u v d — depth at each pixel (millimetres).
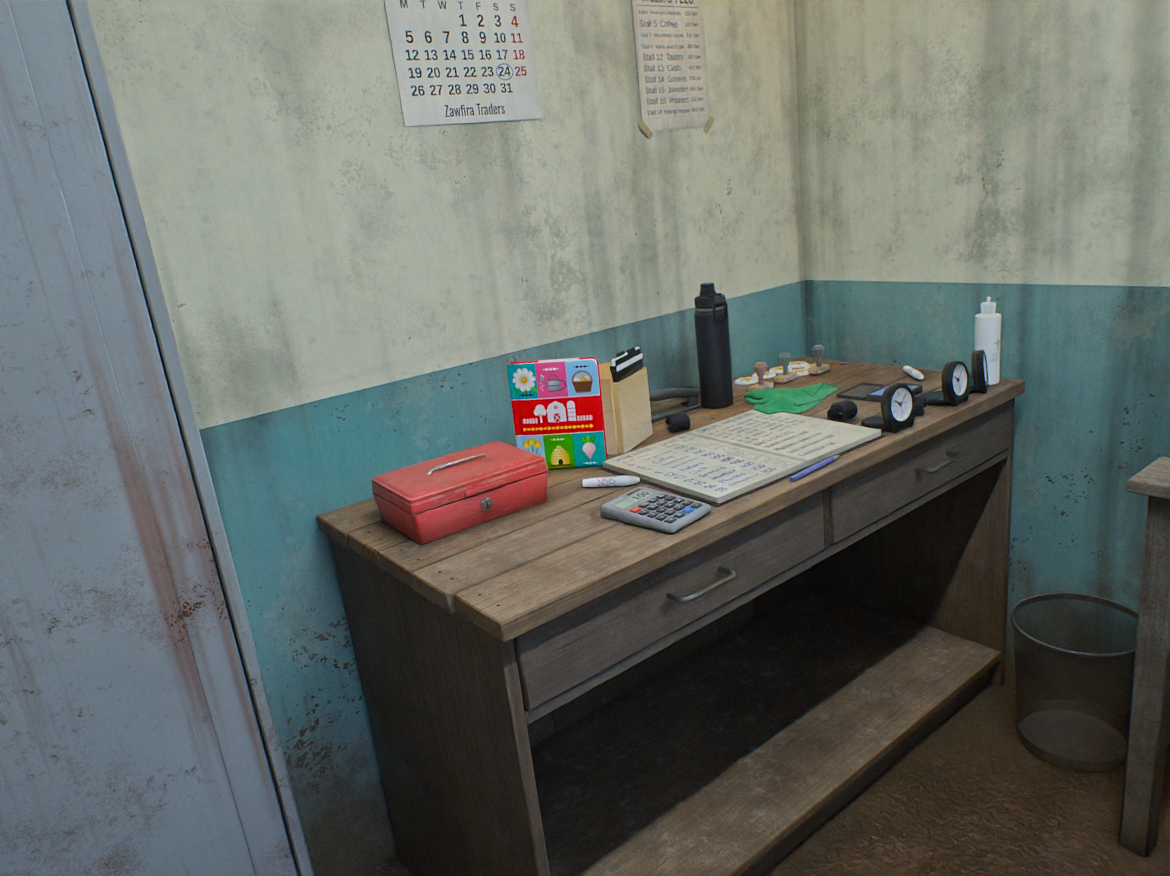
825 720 1852
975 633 2070
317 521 1507
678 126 1910
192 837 1066
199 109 1307
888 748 1757
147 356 948
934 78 1867
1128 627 1802
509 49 1615
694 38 1897
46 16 842
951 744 1883
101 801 992
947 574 2087
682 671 2095
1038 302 1823
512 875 1269
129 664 987
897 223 2028
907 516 2131
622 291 1891
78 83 867
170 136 1288
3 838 935
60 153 868
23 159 848
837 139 2091
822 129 2116
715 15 1929
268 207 1393
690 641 2158
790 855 1633
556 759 1827
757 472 1427
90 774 980
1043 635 2021
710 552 1302
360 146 1472
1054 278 1786
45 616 925
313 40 1395
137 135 1261
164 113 1278
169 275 1318
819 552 1491
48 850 965
